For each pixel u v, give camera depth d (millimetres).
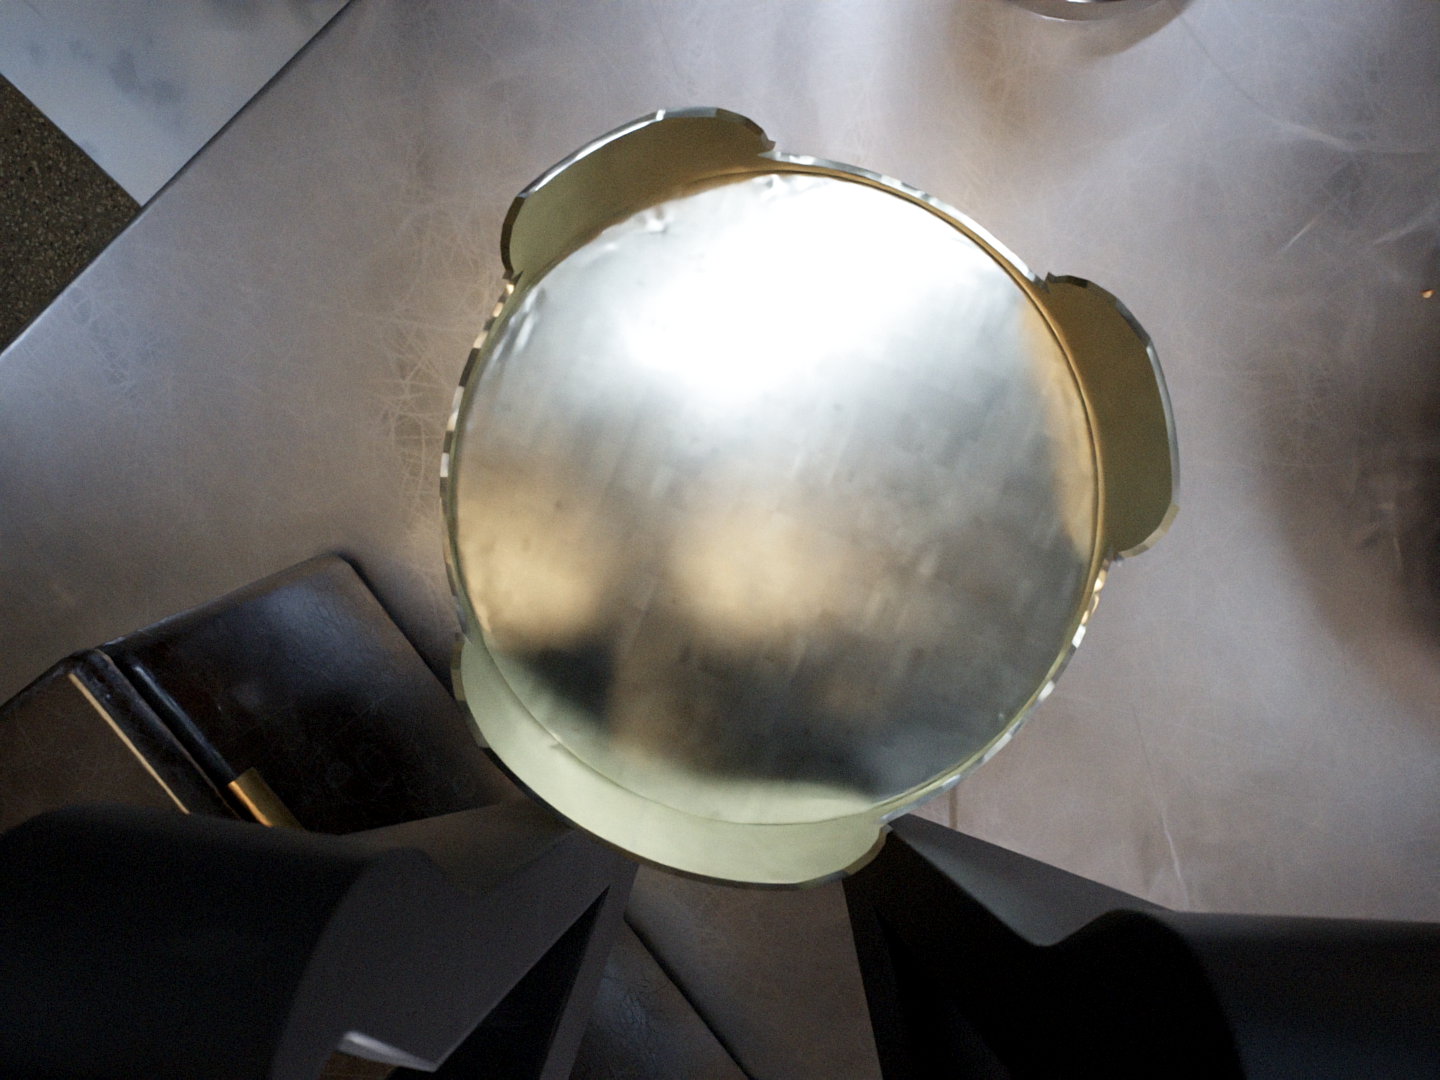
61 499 177
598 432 87
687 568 88
